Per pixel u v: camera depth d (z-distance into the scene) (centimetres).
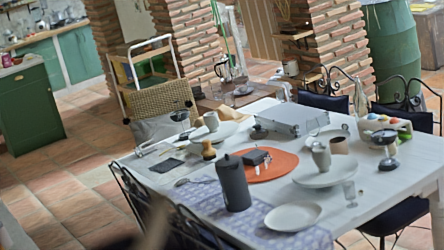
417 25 624.0
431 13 610.1
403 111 314.9
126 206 496.6
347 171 261.9
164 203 71.5
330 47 434.7
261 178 288.6
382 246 296.0
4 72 665.9
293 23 445.4
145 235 70.5
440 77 605.2
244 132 354.3
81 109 815.6
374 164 276.7
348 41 443.9
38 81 682.3
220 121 376.1
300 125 326.2
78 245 450.4
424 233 358.7
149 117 425.0
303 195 265.7
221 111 379.4
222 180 262.2
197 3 618.8
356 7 441.0
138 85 644.0
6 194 583.9
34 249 246.5
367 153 289.3
